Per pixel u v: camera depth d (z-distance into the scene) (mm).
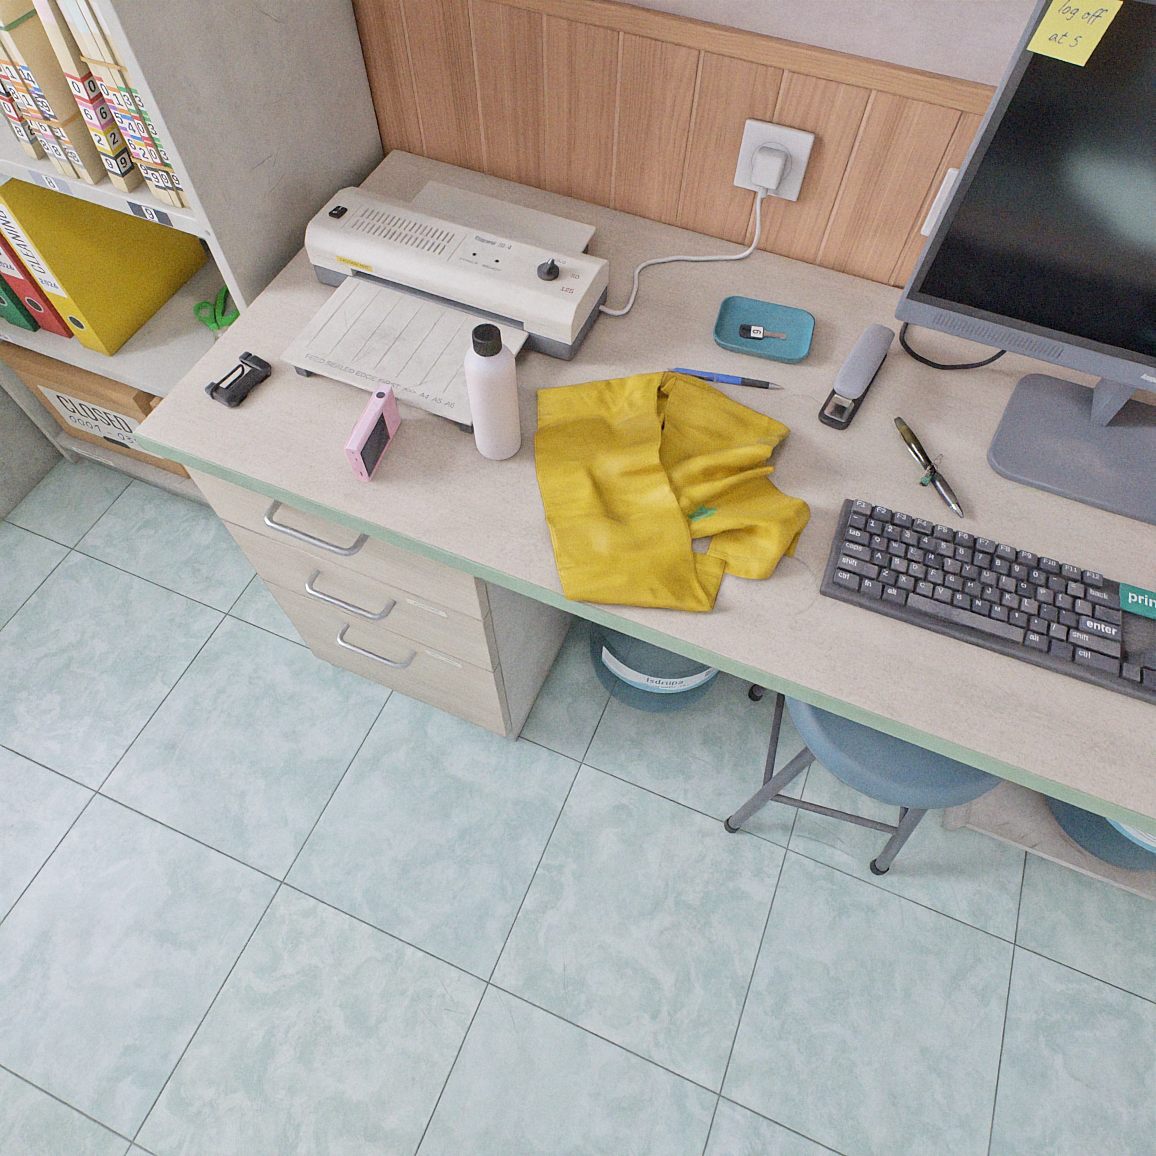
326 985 1272
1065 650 745
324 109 1024
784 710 1520
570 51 950
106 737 1474
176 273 1418
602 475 860
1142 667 742
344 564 1019
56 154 931
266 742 1473
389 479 858
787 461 878
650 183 1050
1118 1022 1262
